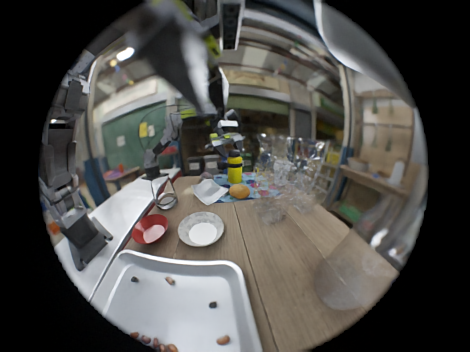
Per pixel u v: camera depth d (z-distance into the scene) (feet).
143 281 0.212
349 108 2.133
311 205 0.859
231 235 0.639
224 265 0.371
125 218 0.608
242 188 1.105
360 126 2.010
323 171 7.290
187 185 1.444
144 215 0.793
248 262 0.432
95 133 4.765
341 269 0.210
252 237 0.613
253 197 1.114
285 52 5.865
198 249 0.512
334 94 10.651
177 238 0.571
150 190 1.221
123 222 0.554
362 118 1.811
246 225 0.730
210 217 0.754
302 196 1.046
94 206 3.053
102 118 4.773
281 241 0.546
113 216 0.570
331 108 8.727
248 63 8.706
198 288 0.271
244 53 7.106
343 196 3.289
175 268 0.332
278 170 1.234
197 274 0.342
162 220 0.663
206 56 0.210
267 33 3.574
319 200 4.816
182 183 1.512
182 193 1.211
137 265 0.280
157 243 0.489
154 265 0.312
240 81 6.859
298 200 0.982
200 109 0.212
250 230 0.678
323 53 3.300
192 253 0.476
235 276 0.320
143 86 5.198
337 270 0.219
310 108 8.603
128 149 7.346
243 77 6.725
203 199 1.080
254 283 0.307
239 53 7.080
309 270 0.299
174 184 1.471
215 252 0.501
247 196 1.094
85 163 1.140
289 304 0.166
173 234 0.599
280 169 1.216
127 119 6.234
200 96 0.183
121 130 6.434
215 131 1.414
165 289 0.221
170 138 1.457
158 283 0.237
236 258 0.463
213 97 0.386
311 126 9.489
